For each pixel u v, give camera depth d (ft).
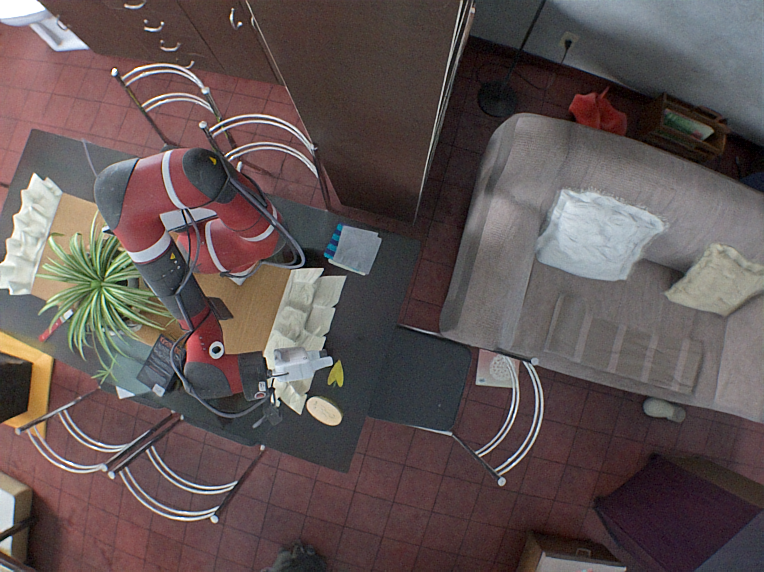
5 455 7.133
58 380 7.213
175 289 2.887
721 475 5.870
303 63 2.954
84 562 7.040
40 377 7.155
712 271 5.164
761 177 6.285
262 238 3.363
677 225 4.974
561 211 5.222
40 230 4.858
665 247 5.435
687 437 7.184
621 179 4.739
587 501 7.132
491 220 5.367
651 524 5.584
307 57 2.857
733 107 6.492
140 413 7.193
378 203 6.568
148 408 7.198
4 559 5.529
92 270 4.258
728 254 5.022
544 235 5.577
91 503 7.103
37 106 7.473
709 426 7.193
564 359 5.760
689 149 6.999
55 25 6.895
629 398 7.221
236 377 3.039
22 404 6.933
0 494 6.982
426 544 7.097
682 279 5.835
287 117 7.445
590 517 7.118
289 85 3.365
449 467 7.165
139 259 2.644
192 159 2.297
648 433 7.190
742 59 5.360
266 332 4.811
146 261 2.662
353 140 4.256
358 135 4.090
